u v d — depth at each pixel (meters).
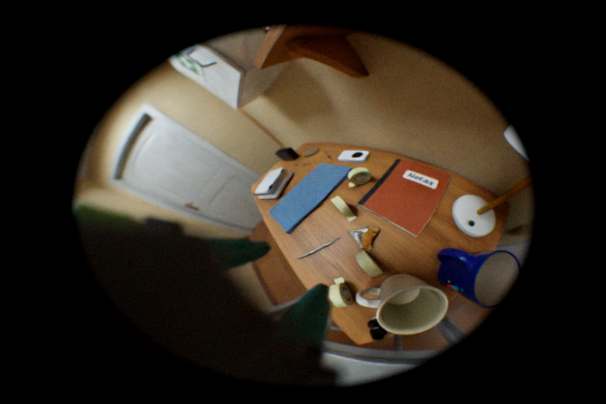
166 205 0.747
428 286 0.053
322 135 0.455
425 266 0.112
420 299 0.072
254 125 0.756
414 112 0.103
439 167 0.161
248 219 1.588
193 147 0.661
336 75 0.104
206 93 0.321
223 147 0.771
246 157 0.950
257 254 0.092
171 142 0.502
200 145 0.645
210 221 1.180
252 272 1.137
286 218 0.335
